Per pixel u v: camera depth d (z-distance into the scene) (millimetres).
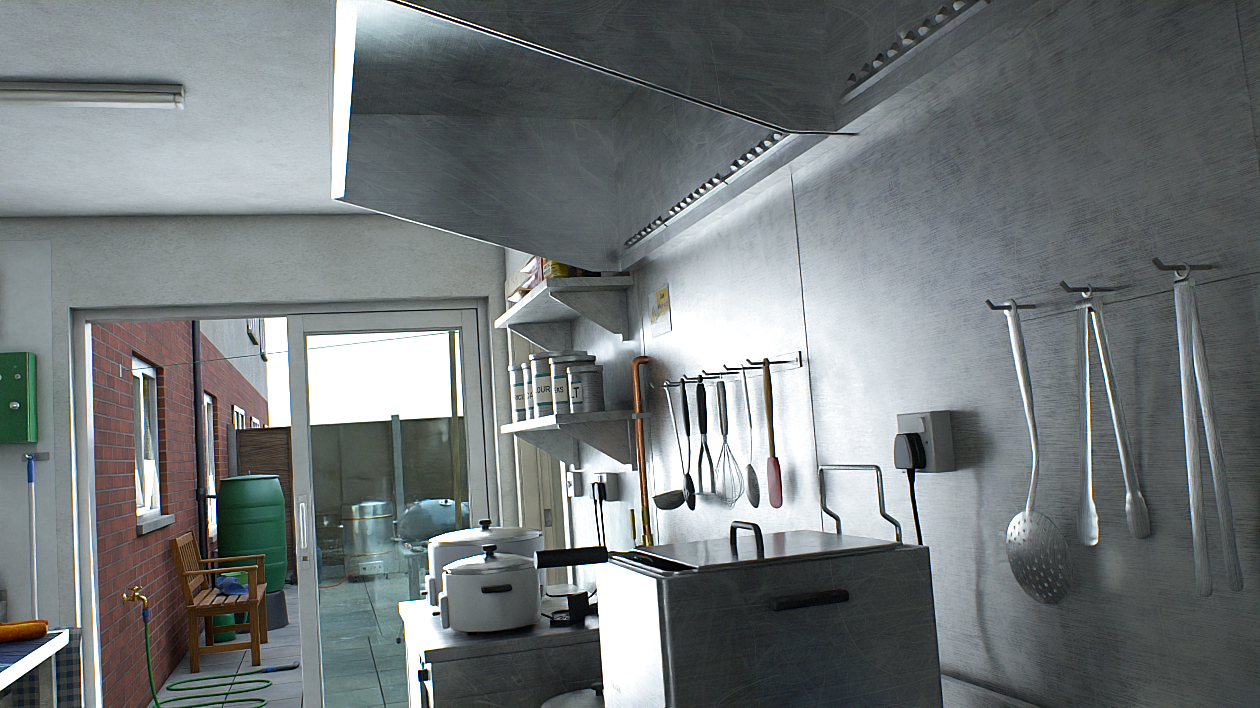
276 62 2714
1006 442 1279
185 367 8041
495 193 2653
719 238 2167
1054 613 1203
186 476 7808
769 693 1141
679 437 2464
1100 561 1127
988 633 1328
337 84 1762
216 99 2949
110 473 5045
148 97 2788
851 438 1659
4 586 3896
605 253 2726
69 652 2817
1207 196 968
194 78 2777
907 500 1505
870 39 1474
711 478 2132
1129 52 1054
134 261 4175
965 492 1366
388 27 2068
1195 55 973
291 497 11369
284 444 11432
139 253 4184
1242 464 942
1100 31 1092
